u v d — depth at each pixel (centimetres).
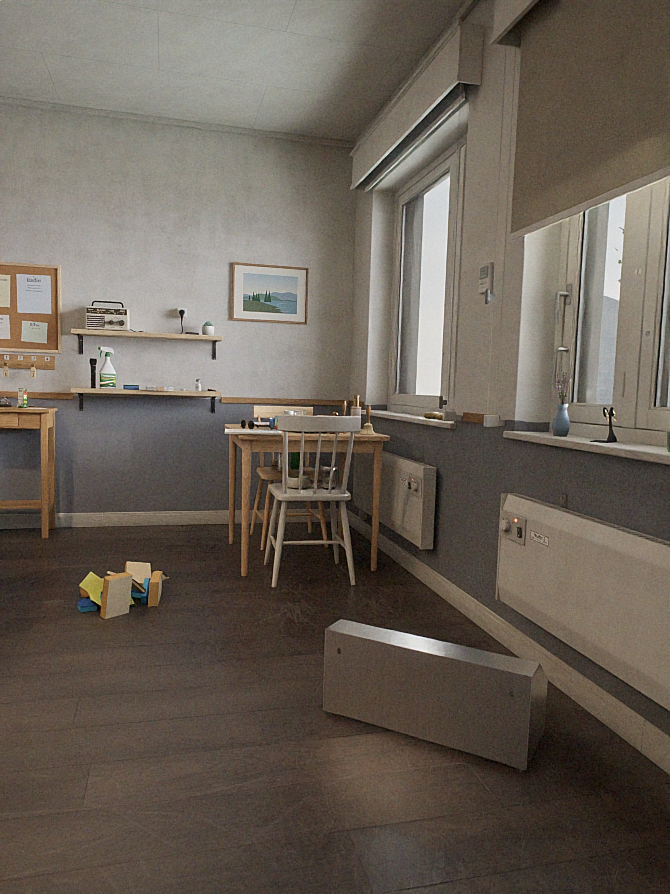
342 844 142.1
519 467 248.2
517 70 251.9
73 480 435.8
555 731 192.4
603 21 196.3
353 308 470.0
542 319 250.9
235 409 458.2
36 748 175.2
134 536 417.1
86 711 195.6
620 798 161.4
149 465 447.2
